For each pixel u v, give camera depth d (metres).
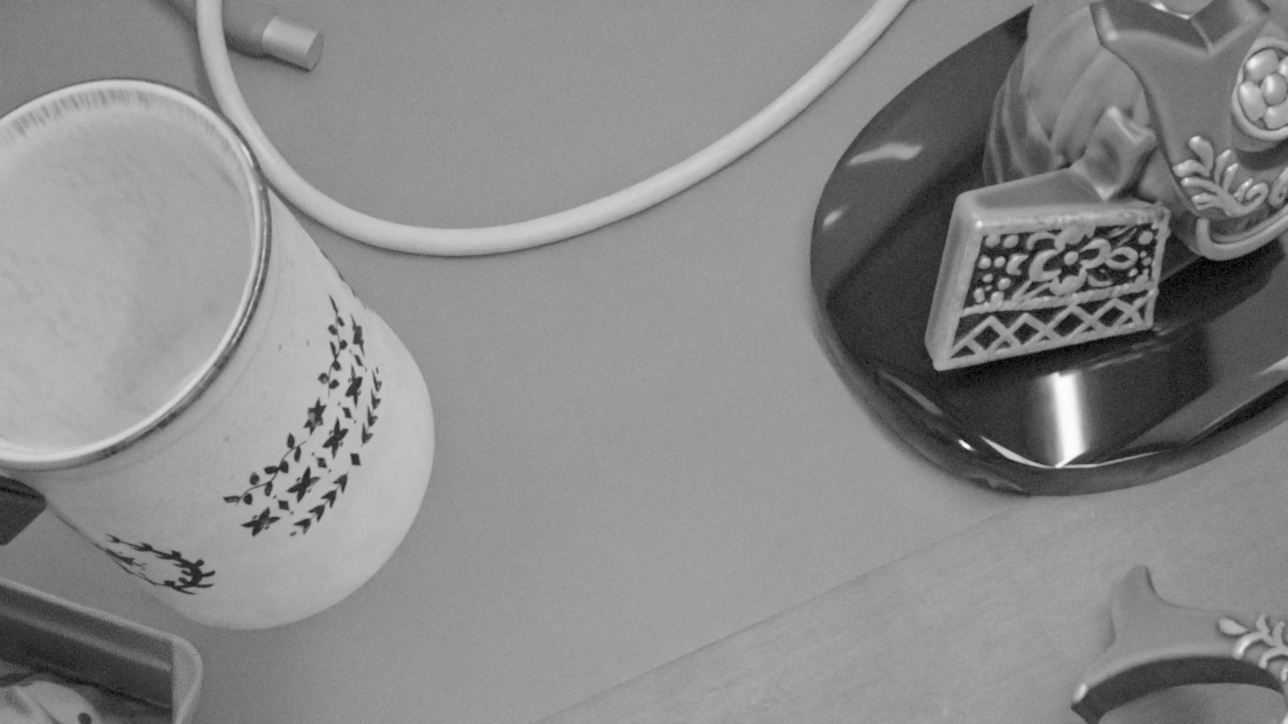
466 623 0.682
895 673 0.667
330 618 0.684
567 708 0.666
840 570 0.686
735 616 0.681
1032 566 0.680
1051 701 0.662
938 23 0.767
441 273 0.732
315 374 0.503
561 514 0.696
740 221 0.737
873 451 0.702
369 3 0.777
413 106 0.759
